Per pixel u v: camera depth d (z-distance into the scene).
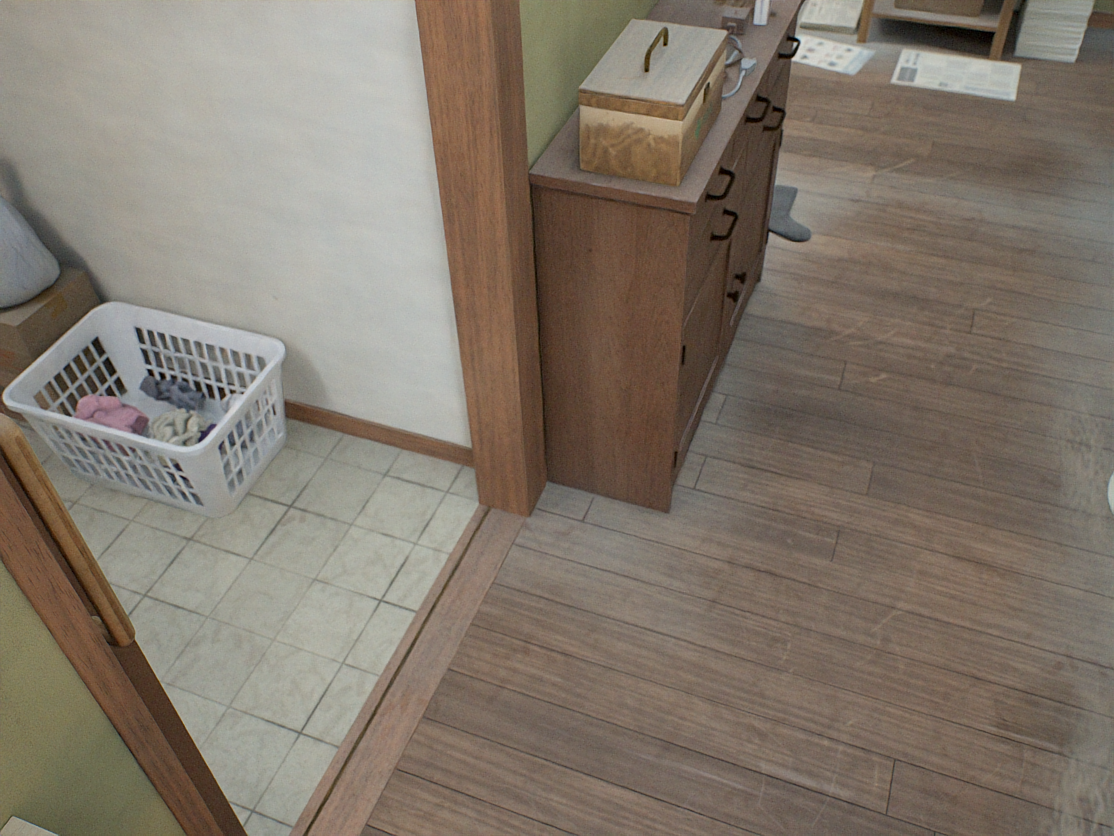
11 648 0.839
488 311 1.777
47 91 1.957
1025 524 2.096
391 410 2.236
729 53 1.960
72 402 2.319
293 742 1.792
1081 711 1.791
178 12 1.713
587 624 1.951
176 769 1.105
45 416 2.042
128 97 1.889
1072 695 1.814
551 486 2.209
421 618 1.969
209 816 1.195
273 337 2.215
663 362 1.858
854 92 3.464
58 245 2.277
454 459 2.257
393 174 1.779
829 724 1.787
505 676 1.875
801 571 2.027
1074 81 3.475
